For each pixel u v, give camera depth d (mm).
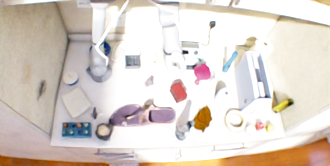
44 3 686
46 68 753
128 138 829
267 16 958
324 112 690
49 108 782
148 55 1038
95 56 807
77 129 790
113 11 890
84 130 765
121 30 1008
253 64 945
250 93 854
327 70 670
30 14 590
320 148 1823
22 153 1156
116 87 931
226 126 908
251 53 925
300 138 1217
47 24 735
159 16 698
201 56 989
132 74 974
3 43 455
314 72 742
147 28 1011
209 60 1032
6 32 464
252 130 885
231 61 963
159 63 995
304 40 793
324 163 1745
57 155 1165
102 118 854
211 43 1129
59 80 901
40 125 691
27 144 874
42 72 717
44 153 1109
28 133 683
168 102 929
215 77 1026
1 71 453
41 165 1448
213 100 963
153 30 1027
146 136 843
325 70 680
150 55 1023
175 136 858
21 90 562
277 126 938
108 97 903
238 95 975
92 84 922
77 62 967
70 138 792
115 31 1011
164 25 723
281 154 1752
